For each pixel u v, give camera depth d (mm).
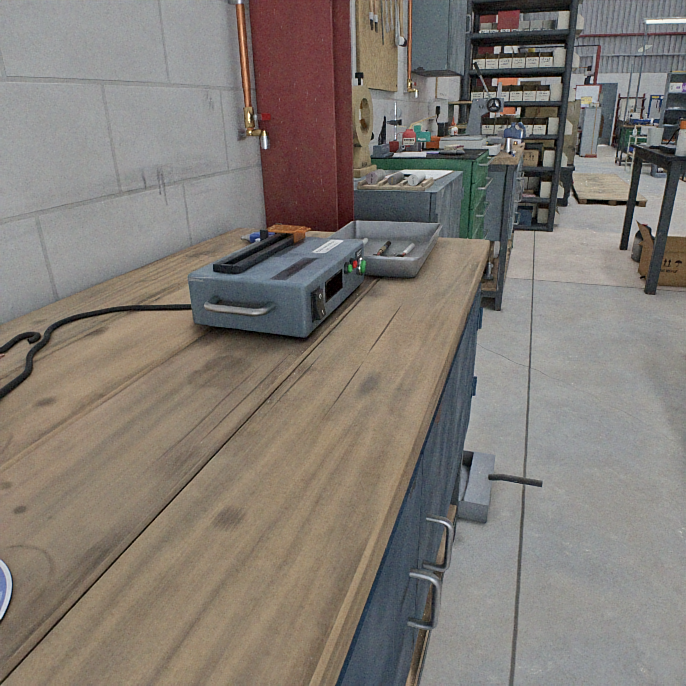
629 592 1279
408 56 2833
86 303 826
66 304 824
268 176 1484
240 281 652
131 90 970
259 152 1461
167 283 913
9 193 760
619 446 1851
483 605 1267
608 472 1719
